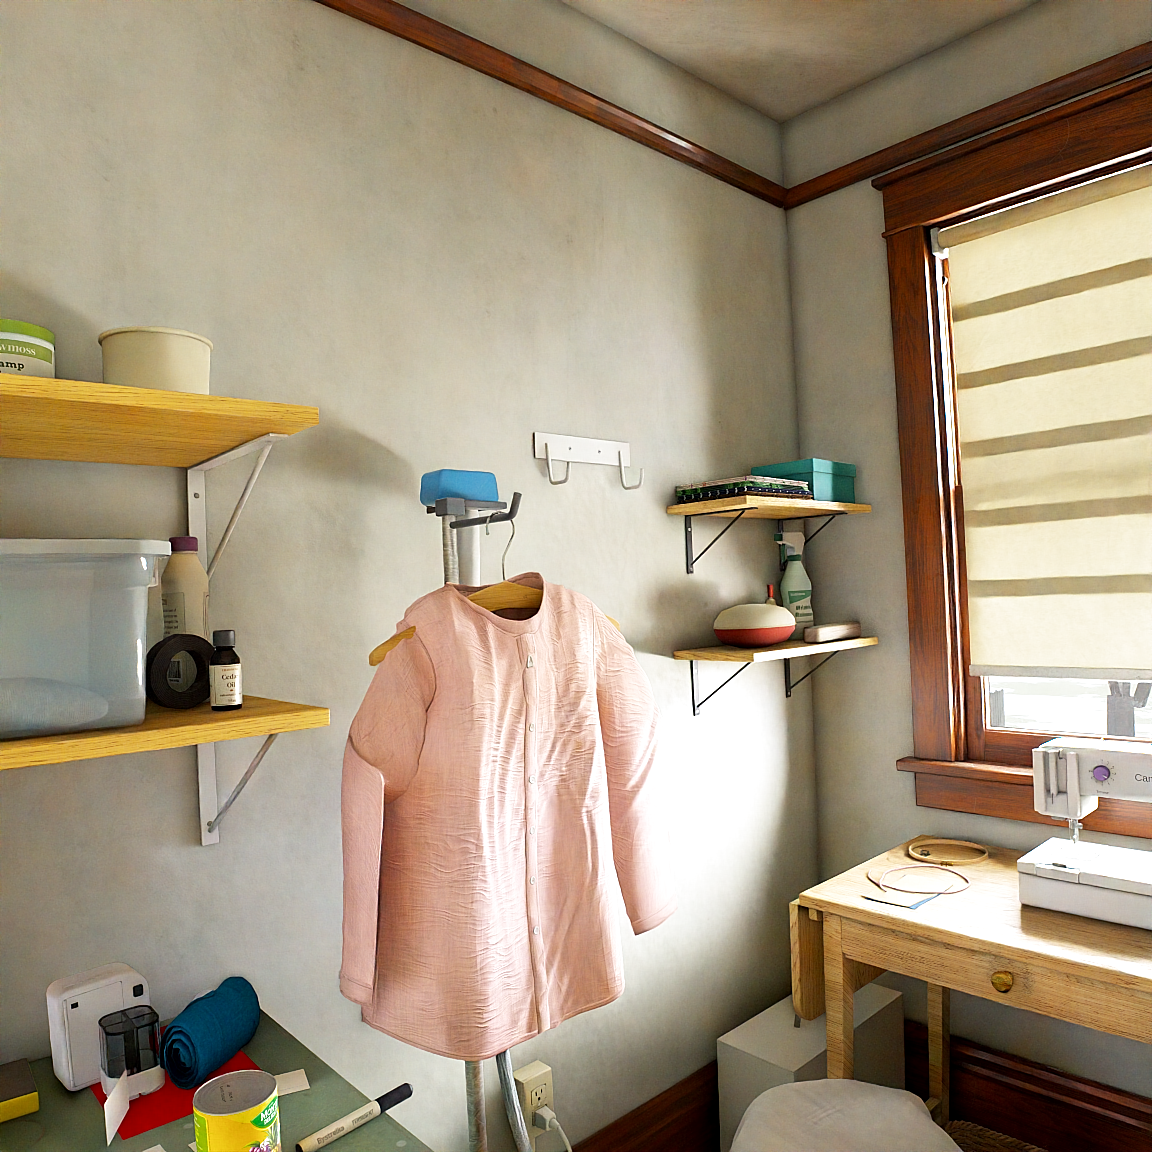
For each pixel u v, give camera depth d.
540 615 1.224
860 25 1.879
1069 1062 1.799
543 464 1.683
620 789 1.367
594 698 1.278
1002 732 1.936
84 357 1.142
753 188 2.179
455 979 1.078
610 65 1.861
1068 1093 1.783
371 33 1.460
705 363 2.033
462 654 1.113
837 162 2.178
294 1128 0.892
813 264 2.239
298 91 1.365
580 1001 1.226
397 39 1.495
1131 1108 1.692
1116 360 1.732
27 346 0.977
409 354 1.489
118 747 0.818
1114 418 1.738
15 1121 0.902
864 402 2.142
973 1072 1.932
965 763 1.951
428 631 1.138
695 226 2.032
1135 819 1.692
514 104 1.671
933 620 2.003
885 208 2.063
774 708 2.158
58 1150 0.852
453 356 1.551
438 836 1.077
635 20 1.843
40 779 1.086
